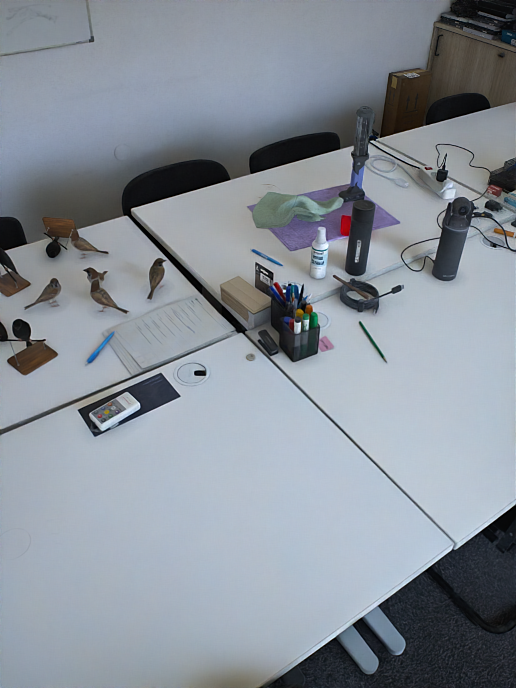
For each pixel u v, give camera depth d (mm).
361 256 1823
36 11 2618
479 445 1390
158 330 1694
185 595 1111
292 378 1551
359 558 1174
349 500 1276
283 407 1477
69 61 2840
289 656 1030
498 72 3628
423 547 1193
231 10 3127
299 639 1053
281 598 1110
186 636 1054
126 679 996
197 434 1408
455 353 1632
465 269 1943
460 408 1478
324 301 1801
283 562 1165
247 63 3360
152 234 2083
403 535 1213
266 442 1393
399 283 1877
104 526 1219
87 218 3382
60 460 1343
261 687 999
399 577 1144
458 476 1323
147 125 3254
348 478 1319
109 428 1416
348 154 2569
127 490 1286
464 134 2750
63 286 1858
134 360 1598
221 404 1481
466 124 2847
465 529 1222
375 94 4001
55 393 1511
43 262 1958
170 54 3091
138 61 3022
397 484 1306
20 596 1102
